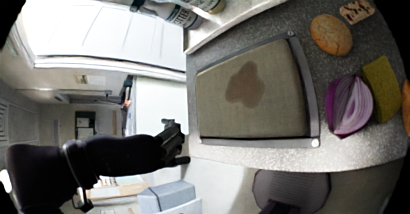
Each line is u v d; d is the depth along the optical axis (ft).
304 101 0.466
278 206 2.021
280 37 0.519
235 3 0.764
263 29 0.641
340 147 0.341
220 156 0.908
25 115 2.392
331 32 0.302
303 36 0.460
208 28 1.009
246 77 0.635
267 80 0.548
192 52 1.187
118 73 3.663
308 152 0.472
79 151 0.299
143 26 3.906
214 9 0.858
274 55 0.512
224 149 0.884
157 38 4.234
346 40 0.250
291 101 0.465
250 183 3.658
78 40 2.297
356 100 0.222
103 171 0.376
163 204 4.558
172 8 0.843
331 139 0.385
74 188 0.242
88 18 2.381
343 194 1.330
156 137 0.522
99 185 9.807
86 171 0.283
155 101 4.423
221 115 0.766
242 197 3.805
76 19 2.077
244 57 0.640
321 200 1.400
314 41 0.418
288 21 0.504
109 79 3.983
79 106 6.821
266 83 0.552
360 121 0.196
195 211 5.071
